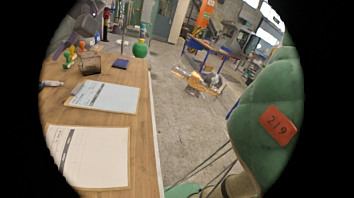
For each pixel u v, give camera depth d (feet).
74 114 1.011
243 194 1.110
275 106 0.622
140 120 1.202
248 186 1.063
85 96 1.213
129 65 2.123
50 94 1.076
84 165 0.717
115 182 0.705
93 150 0.819
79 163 0.713
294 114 0.519
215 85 7.613
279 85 0.608
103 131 0.970
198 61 13.135
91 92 1.289
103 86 1.435
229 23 19.295
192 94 8.036
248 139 0.779
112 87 1.472
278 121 0.579
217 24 28.857
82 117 1.017
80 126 0.932
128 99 1.383
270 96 0.658
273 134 0.595
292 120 0.528
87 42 2.323
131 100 1.384
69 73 1.448
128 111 1.236
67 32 2.113
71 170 0.655
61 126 0.864
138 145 0.982
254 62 14.307
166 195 2.702
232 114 0.957
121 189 0.685
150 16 7.506
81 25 0.407
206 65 11.213
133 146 0.961
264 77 0.706
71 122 0.939
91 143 0.855
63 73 1.409
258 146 0.703
